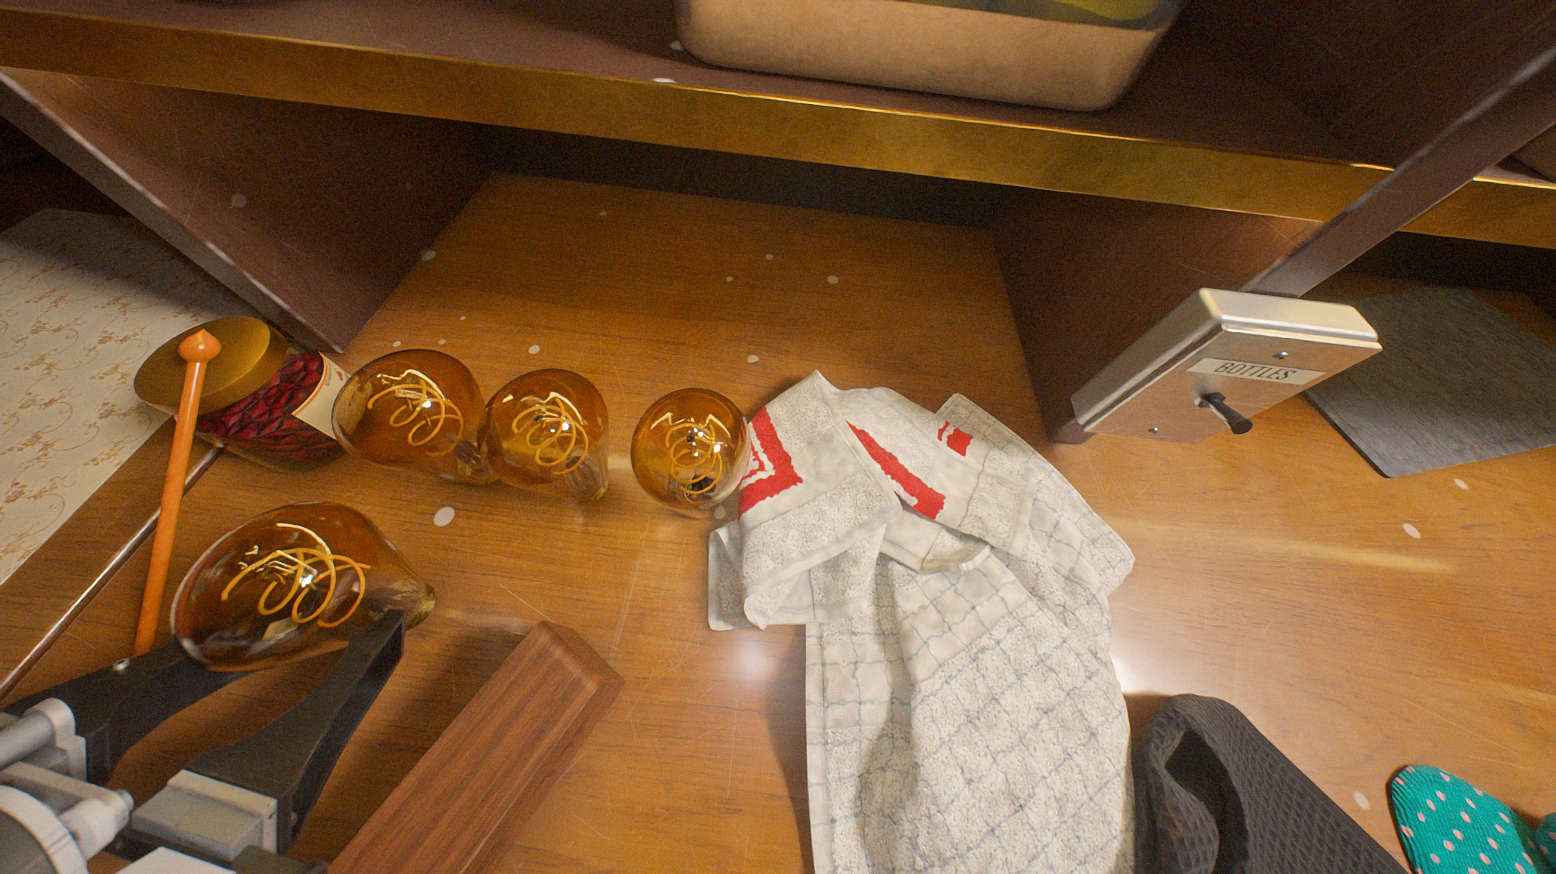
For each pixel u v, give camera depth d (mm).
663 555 322
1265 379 249
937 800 221
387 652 242
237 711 259
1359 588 339
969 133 190
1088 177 200
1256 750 275
